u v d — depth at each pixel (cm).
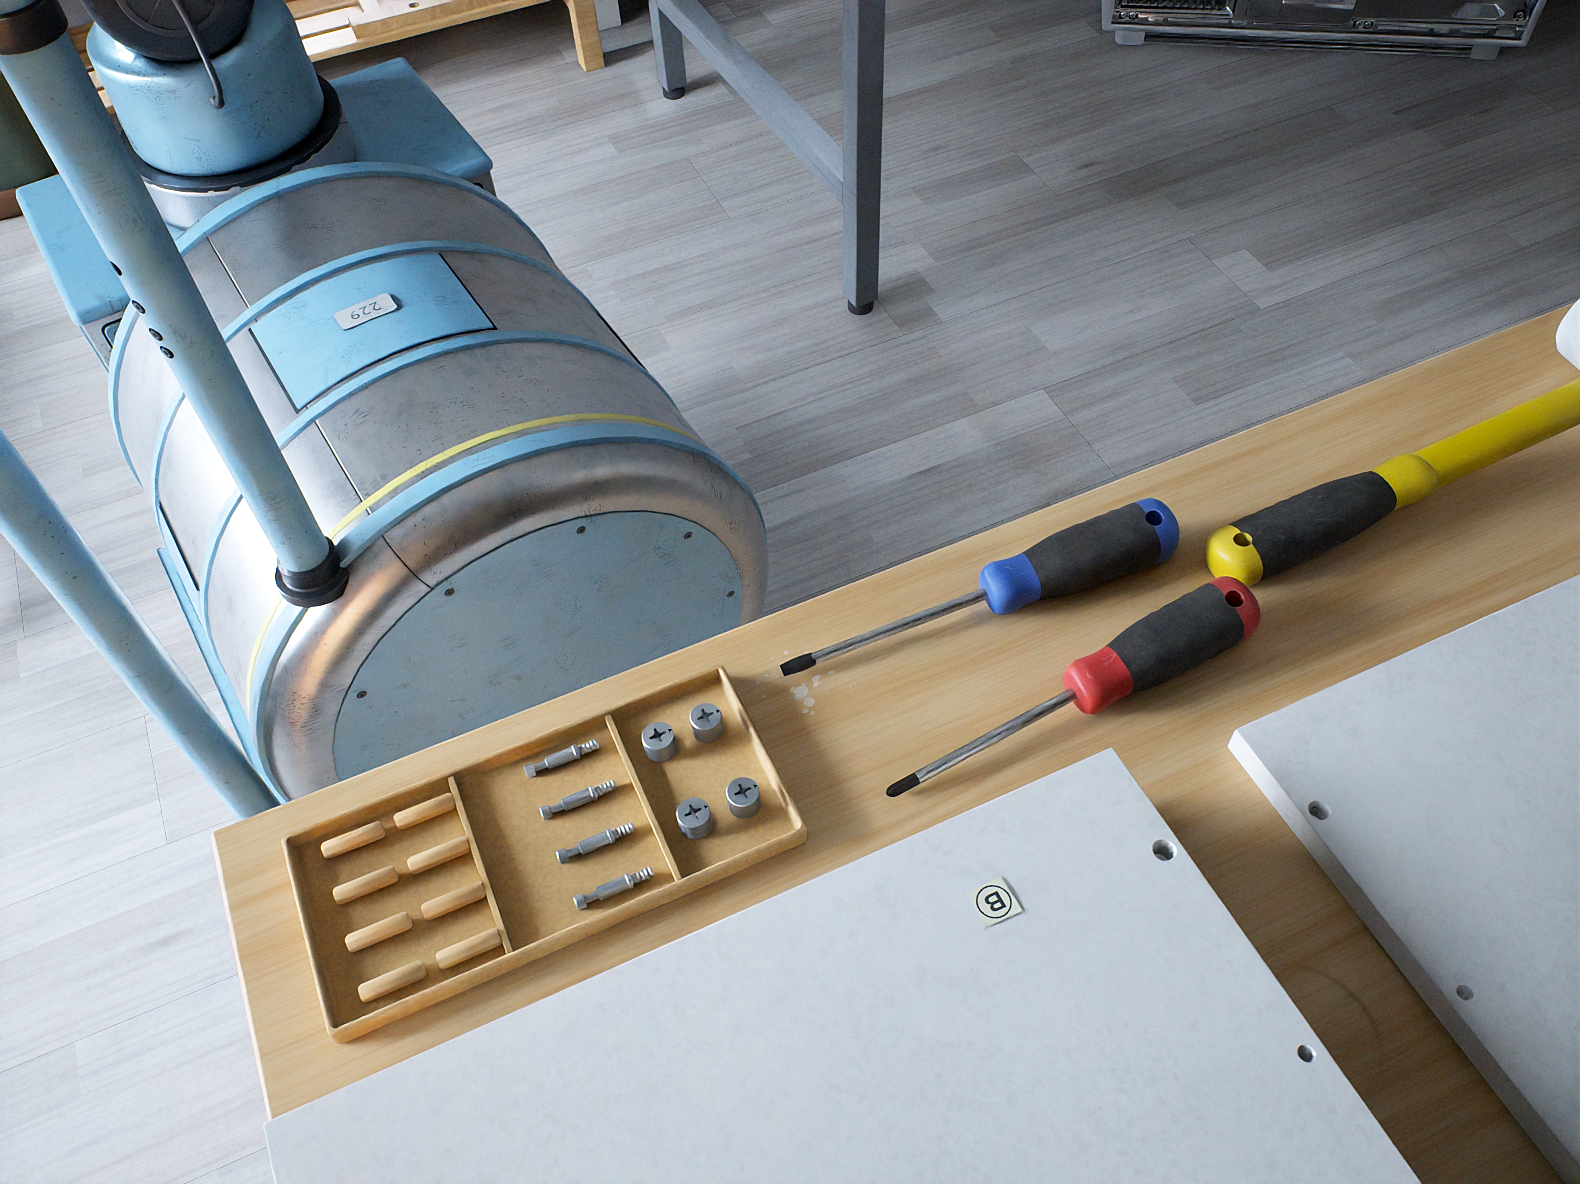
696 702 61.8
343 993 53.8
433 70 243.6
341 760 94.1
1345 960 53.7
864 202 181.7
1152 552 64.1
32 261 212.8
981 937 49.8
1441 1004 51.4
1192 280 200.7
